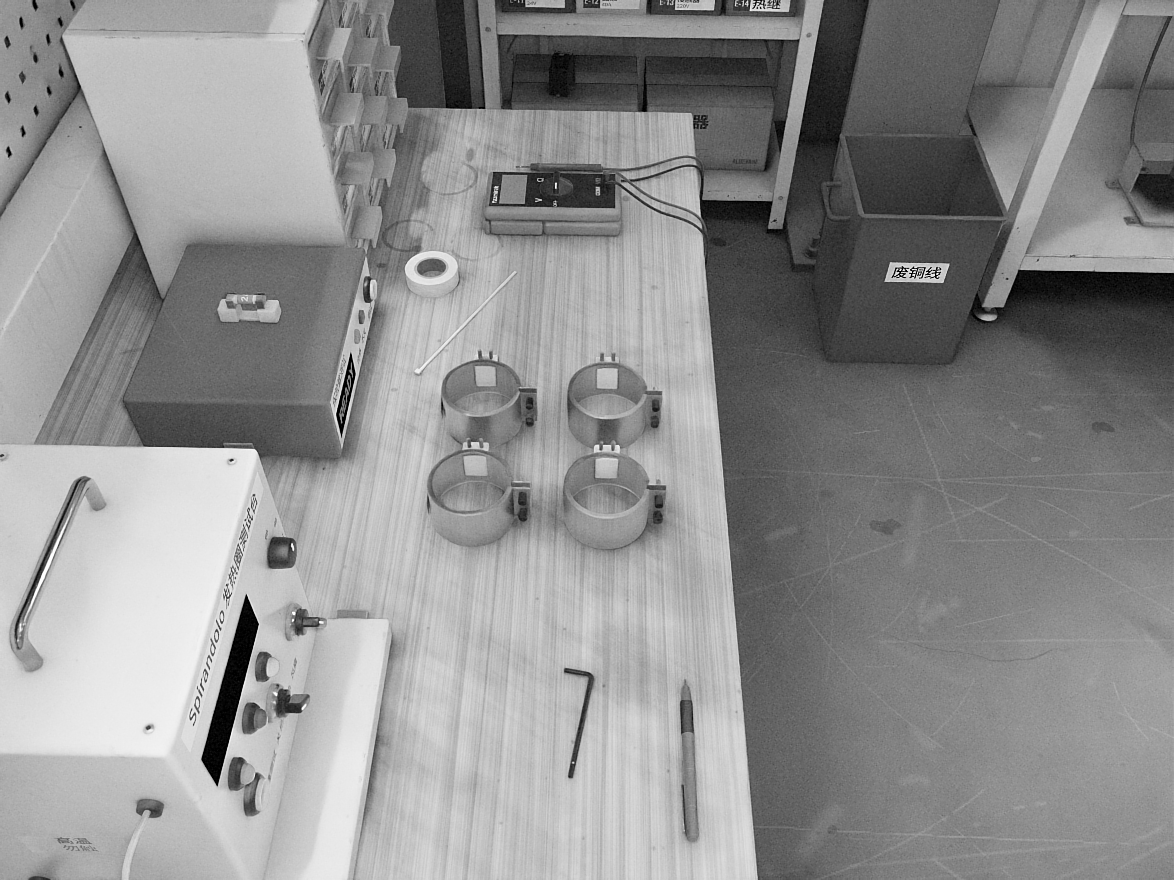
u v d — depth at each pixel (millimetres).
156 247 1201
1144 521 2086
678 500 1068
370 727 873
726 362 2368
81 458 745
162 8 1048
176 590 674
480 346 1212
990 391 2316
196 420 1050
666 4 2285
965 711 1815
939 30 2199
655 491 1017
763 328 2442
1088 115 2682
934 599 1963
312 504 1061
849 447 2206
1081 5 2650
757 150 2598
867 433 2232
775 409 2275
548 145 1478
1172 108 2707
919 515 2091
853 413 2269
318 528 1041
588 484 1077
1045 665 1875
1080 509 2104
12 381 949
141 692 627
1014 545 2045
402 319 1241
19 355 960
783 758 1757
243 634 728
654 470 1094
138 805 648
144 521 710
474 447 1058
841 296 2235
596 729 905
